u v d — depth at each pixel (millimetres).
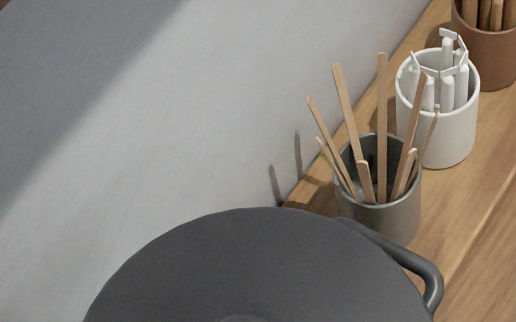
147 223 547
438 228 673
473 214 675
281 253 439
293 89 635
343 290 425
